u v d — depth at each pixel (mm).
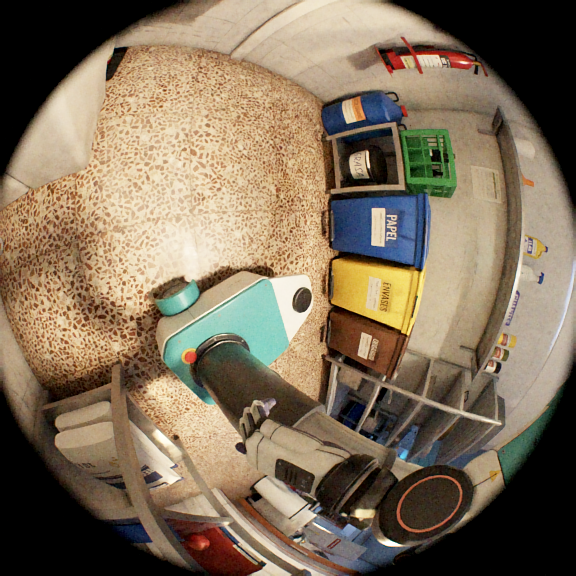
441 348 1023
